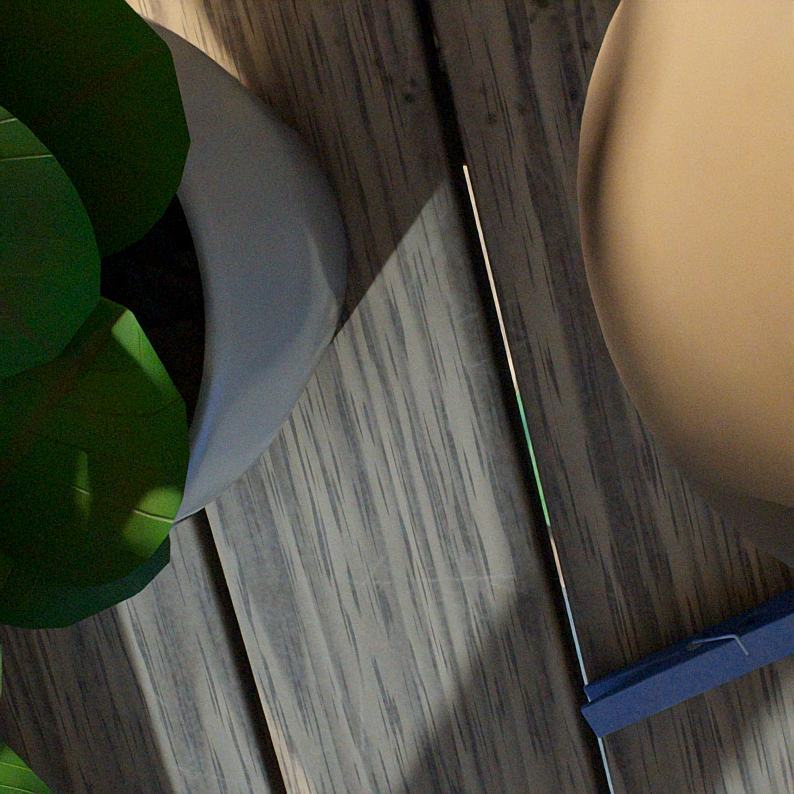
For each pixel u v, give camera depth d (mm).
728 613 268
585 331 260
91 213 147
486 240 262
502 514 277
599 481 268
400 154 261
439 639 291
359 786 310
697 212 54
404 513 285
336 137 265
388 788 307
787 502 60
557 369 264
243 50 266
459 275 265
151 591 313
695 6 53
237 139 186
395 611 293
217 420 176
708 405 61
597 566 274
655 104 58
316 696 306
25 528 141
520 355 266
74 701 331
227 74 206
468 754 297
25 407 136
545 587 280
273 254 188
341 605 297
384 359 275
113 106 147
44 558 140
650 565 270
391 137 261
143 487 130
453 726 296
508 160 255
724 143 50
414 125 259
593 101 73
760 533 70
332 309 240
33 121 150
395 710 300
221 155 177
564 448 269
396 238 267
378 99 259
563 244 256
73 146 149
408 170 262
